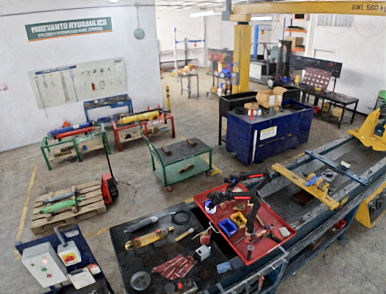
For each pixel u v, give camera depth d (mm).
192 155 3760
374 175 2562
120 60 5928
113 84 6116
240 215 1996
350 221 2539
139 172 4392
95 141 5187
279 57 9451
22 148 5393
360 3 3153
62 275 1268
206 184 4026
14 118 5130
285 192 2529
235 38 4998
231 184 2083
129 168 4521
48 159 4485
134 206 3525
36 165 4623
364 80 6732
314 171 2876
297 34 15968
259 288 1605
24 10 4303
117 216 3315
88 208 3260
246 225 1781
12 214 3230
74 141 4504
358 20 6319
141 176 4271
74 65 5372
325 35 7534
